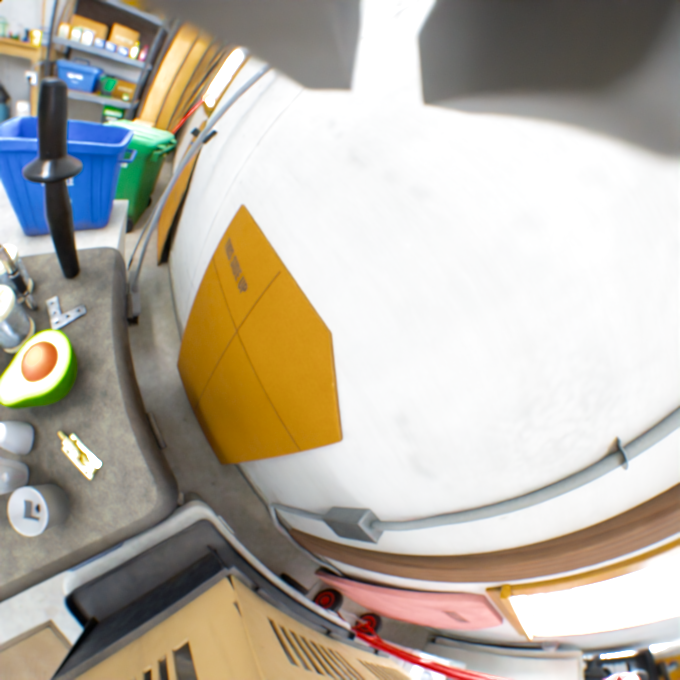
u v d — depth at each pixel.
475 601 0.171
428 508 0.241
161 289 0.756
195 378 0.554
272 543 0.554
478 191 0.137
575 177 0.066
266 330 0.314
